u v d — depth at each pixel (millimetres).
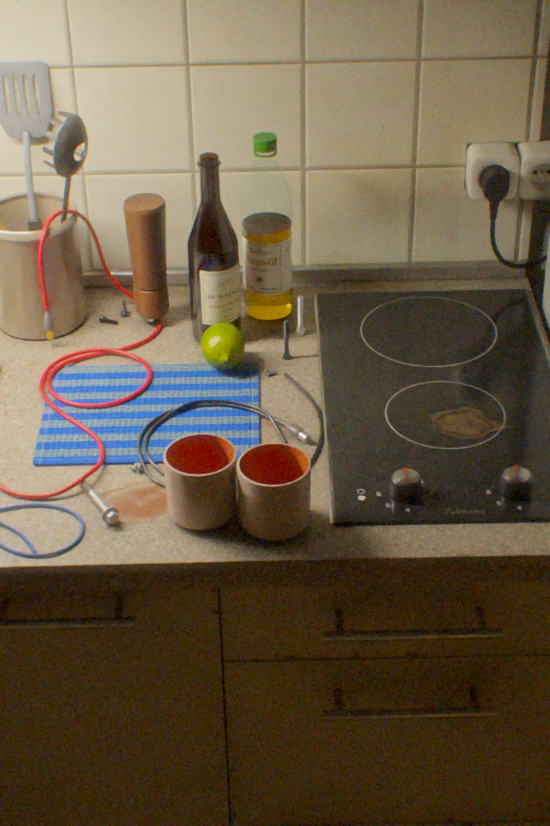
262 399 1788
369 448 1690
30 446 1712
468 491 1619
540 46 1852
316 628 1643
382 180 1954
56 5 1810
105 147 1920
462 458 1671
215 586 1552
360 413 1750
